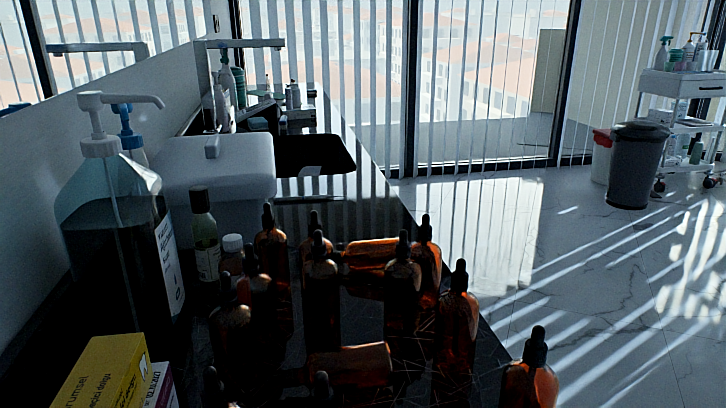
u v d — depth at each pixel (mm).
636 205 3150
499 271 2445
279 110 1965
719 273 2394
